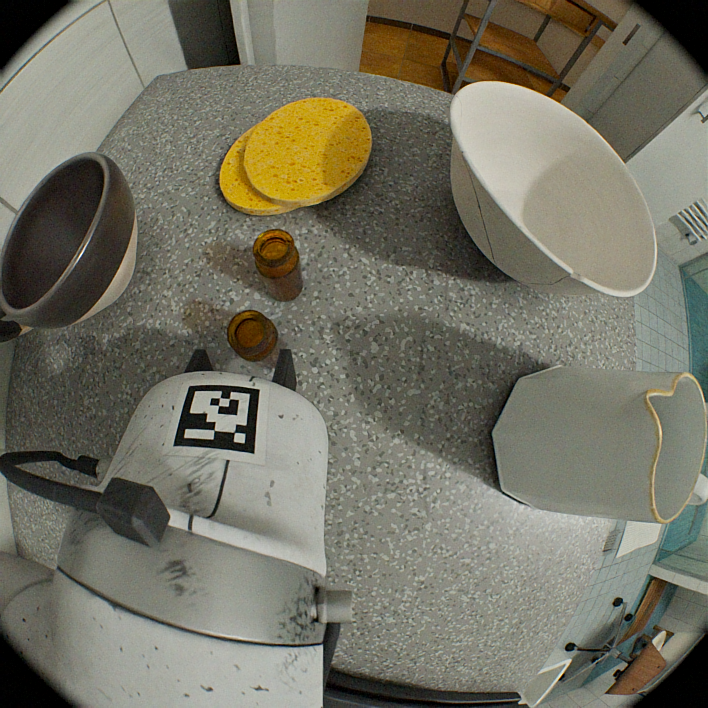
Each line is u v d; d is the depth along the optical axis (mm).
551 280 133
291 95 212
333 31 393
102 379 167
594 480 100
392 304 189
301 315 184
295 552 61
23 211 105
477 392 186
